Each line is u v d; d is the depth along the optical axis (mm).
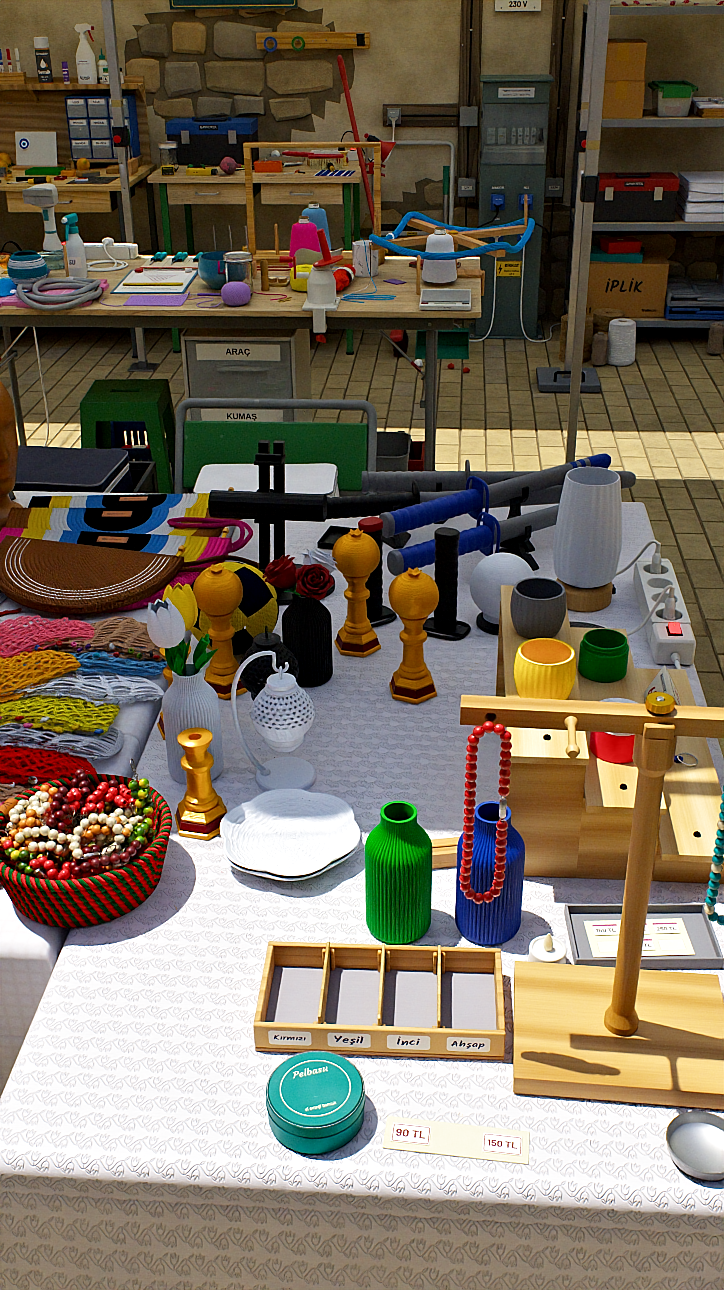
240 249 6337
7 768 1538
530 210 5833
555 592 1526
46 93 5897
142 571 2016
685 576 3773
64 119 5947
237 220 6271
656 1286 1101
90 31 5901
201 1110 1123
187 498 2348
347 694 1751
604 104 5471
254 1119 1114
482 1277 1104
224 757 1618
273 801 1496
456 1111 1119
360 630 1837
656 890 1378
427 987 1245
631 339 5631
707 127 5893
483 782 1561
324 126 6027
